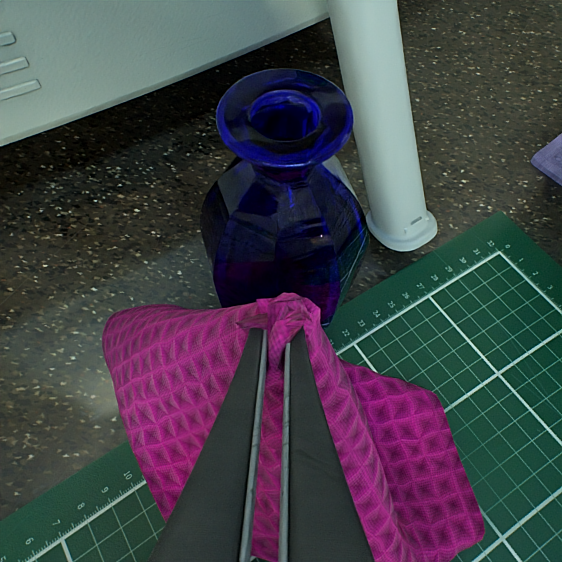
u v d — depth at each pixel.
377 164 0.241
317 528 0.088
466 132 0.328
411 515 0.219
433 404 0.238
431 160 0.318
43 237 0.284
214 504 0.091
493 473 0.236
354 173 0.312
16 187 0.297
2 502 0.227
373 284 0.278
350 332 0.262
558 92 0.344
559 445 0.243
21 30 0.194
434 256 0.284
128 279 0.274
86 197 0.296
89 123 0.320
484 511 0.229
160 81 0.241
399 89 0.216
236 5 0.233
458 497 0.226
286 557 0.084
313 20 0.266
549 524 0.229
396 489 0.225
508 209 0.303
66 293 0.270
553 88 0.346
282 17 0.252
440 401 0.249
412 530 0.214
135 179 0.303
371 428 0.235
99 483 0.228
